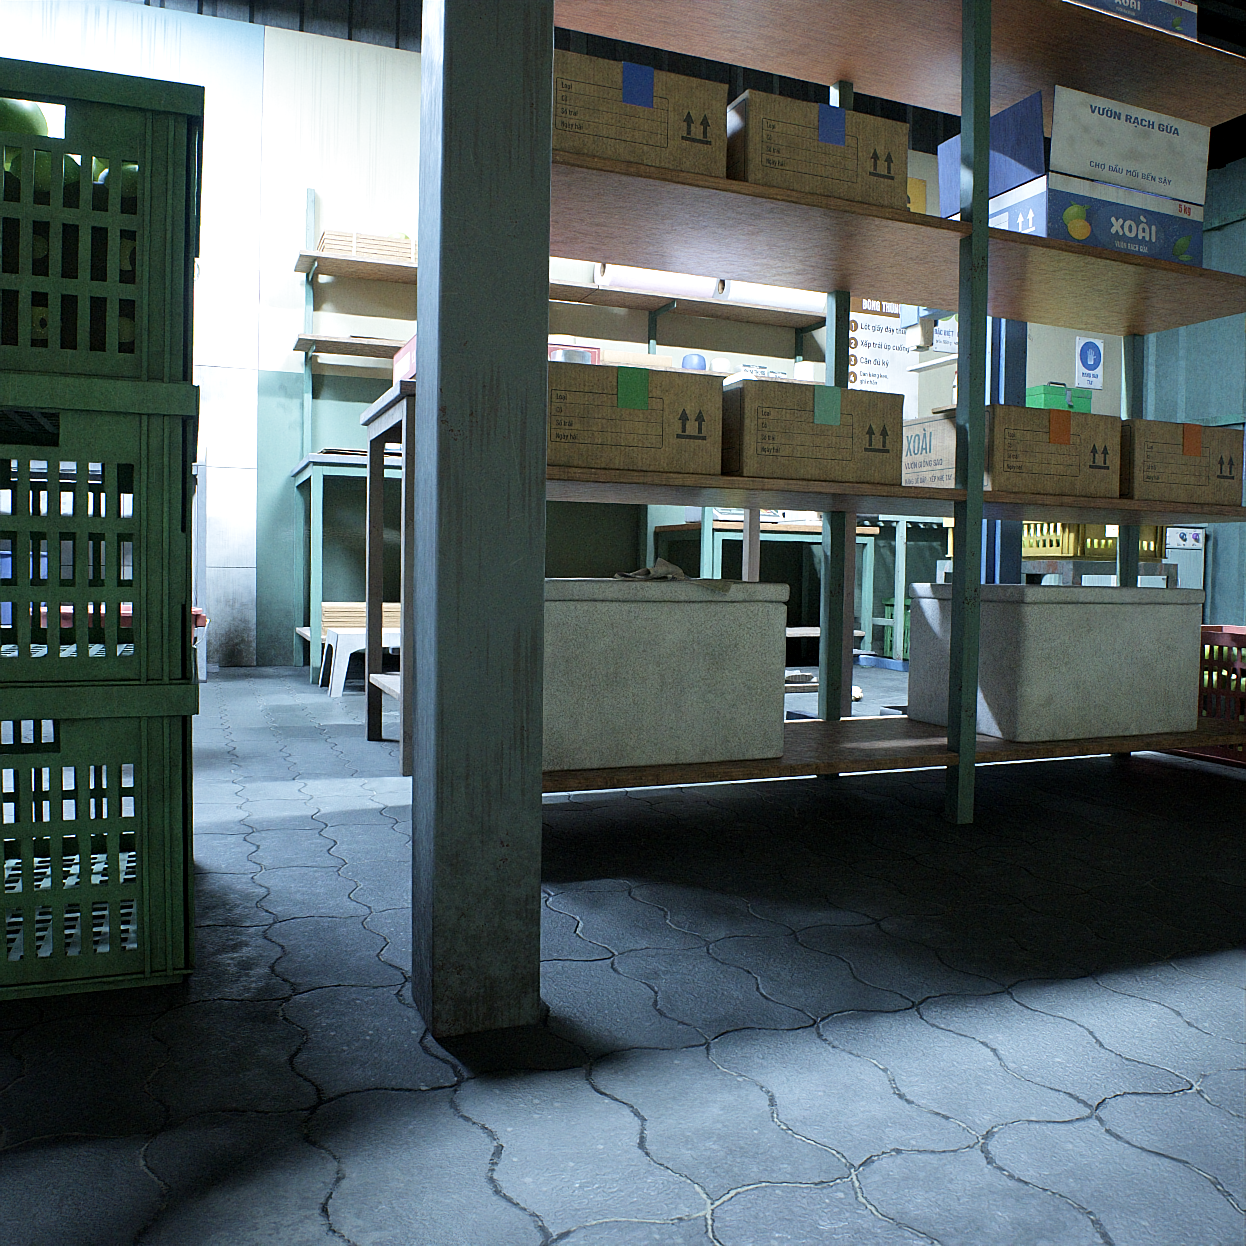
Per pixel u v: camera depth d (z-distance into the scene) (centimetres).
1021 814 186.0
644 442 155.8
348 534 444.6
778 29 190.0
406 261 419.3
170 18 409.2
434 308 92.3
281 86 426.2
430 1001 94.0
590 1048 92.4
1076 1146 76.6
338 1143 75.9
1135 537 244.6
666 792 200.9
